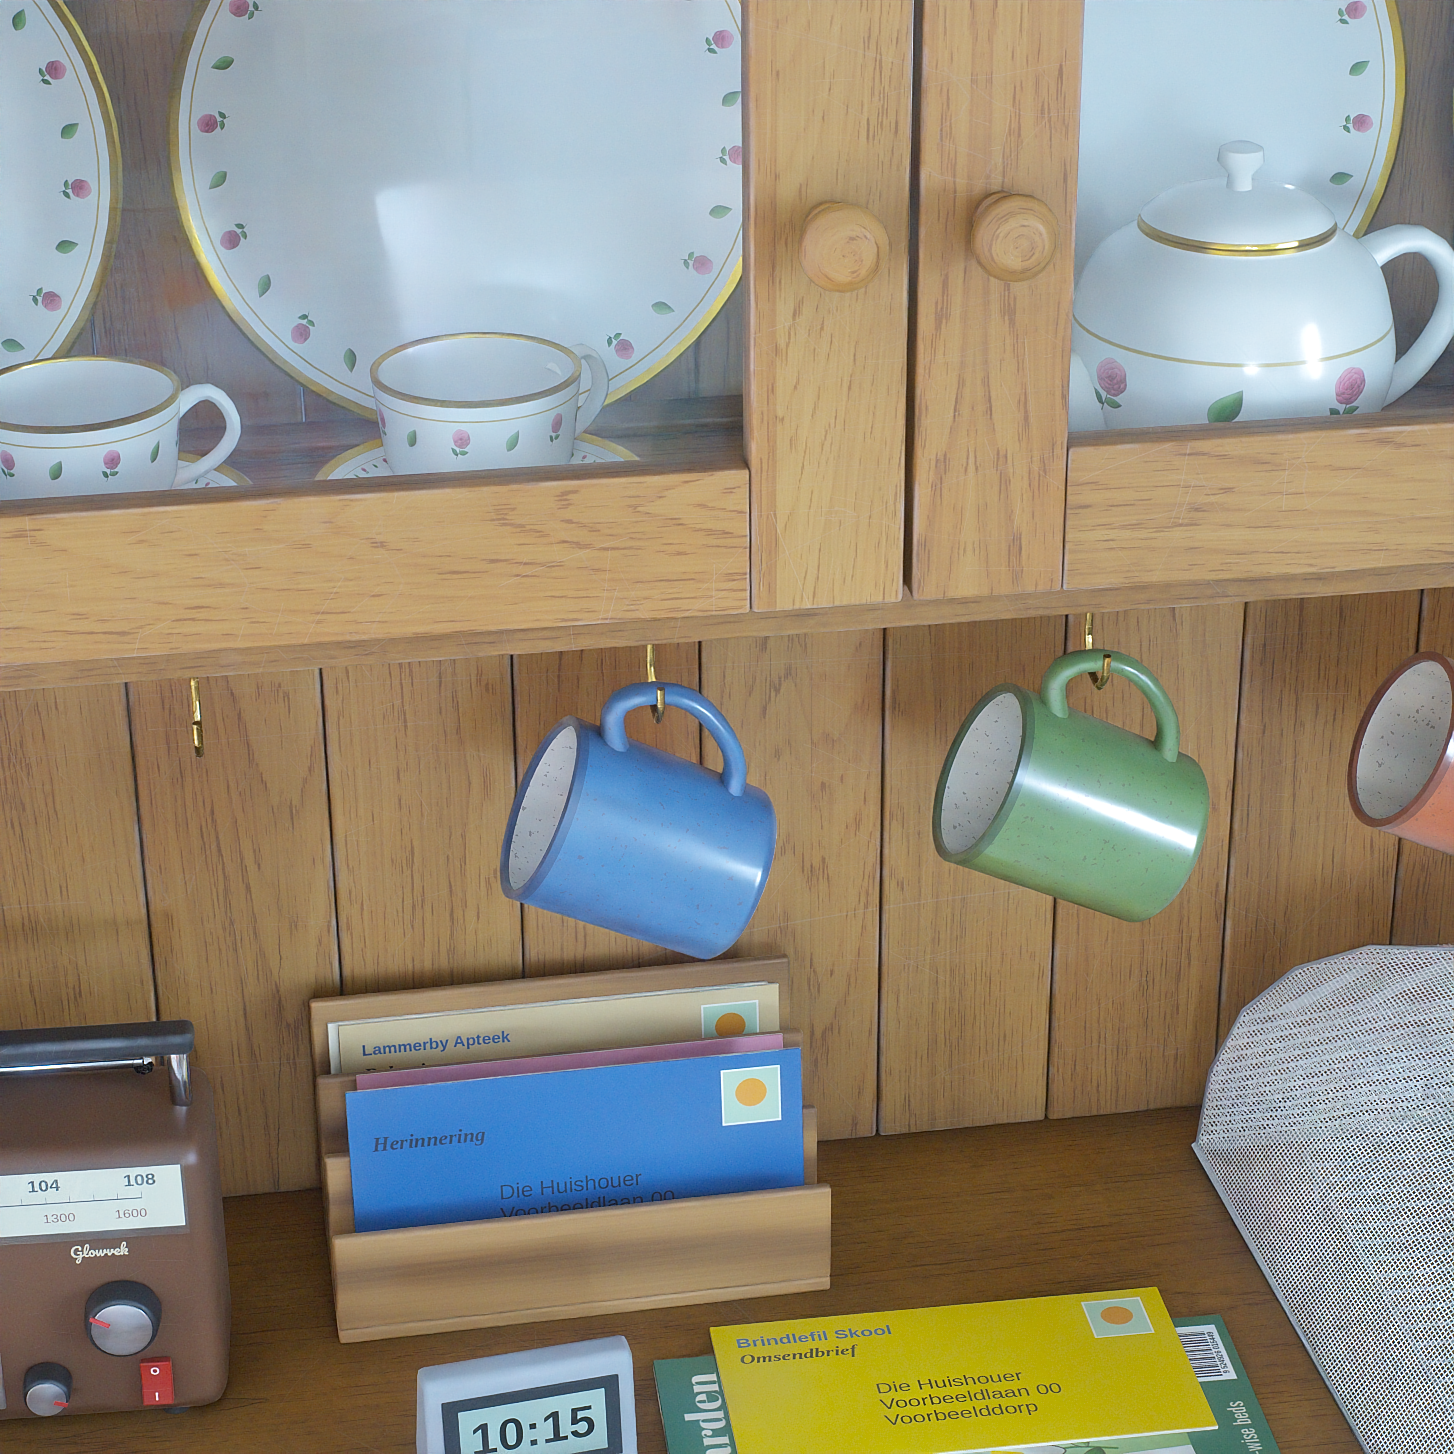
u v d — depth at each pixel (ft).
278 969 5.427
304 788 5.294
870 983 5.621
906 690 5.392
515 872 4.690
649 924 4.600
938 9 4.040
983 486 4.323
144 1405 5.034
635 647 5.281
